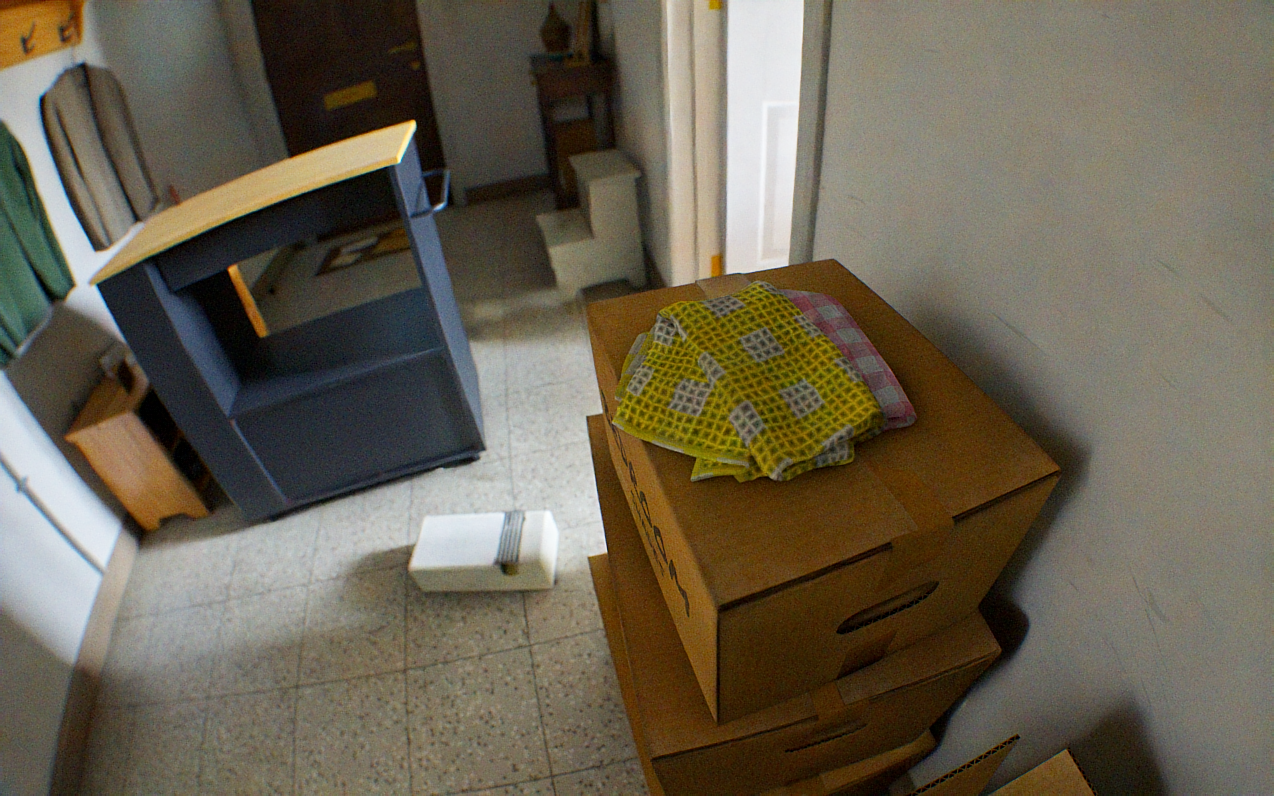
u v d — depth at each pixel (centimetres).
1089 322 38.6
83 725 81.0
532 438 162.3
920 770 82.7
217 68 180.7
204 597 118.0
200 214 86.5
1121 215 32.6
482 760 97.4
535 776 96.0
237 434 113.8
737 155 155.6
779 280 54.5
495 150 292.6
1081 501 43.4
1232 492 28.3
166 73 139.8
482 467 154.2
